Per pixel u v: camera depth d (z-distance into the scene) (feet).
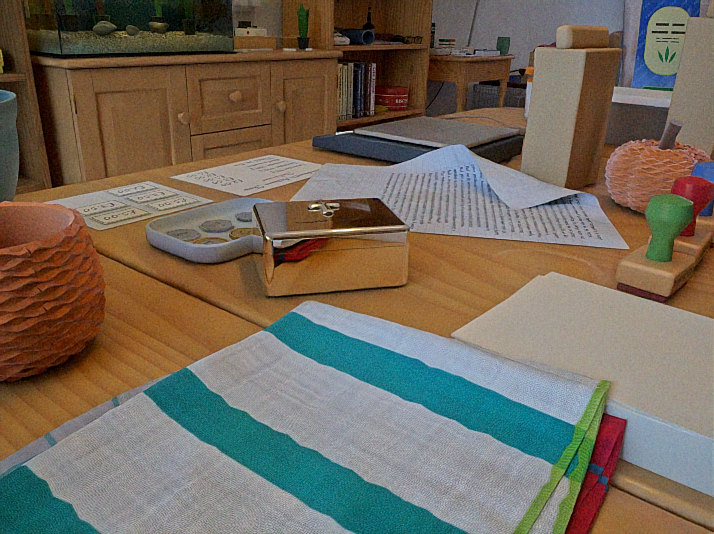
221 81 6.634
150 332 1.039
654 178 1.692
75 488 0.631
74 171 5.751
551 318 0.965
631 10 3.057
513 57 12.152
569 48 1.779
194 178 1.998
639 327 0.945
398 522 0.605
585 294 1.055
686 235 1.395
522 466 0.690
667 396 0.771
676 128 1.729
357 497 0.635
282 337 0.927
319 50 7.864
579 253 1.461
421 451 0.709
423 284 1.262
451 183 2.039
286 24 8.654
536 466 0.690
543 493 0.653
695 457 0.712
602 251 1.479
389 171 2.171
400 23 10.311
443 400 0.790
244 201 1.655
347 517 0.608
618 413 0.755
